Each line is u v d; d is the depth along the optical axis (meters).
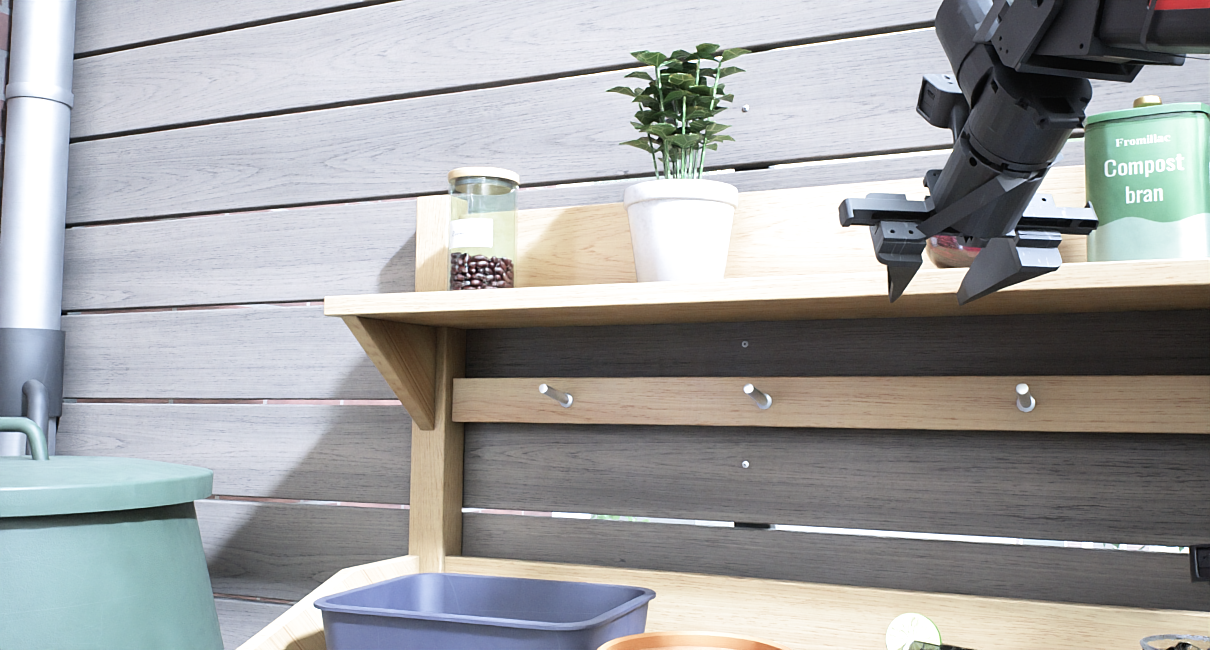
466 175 1.072
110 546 1.006
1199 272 0.752
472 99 1.255
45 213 1.460
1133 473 0.943
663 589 1.074
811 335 1.069
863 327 1.049
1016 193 0.642
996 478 0.990
